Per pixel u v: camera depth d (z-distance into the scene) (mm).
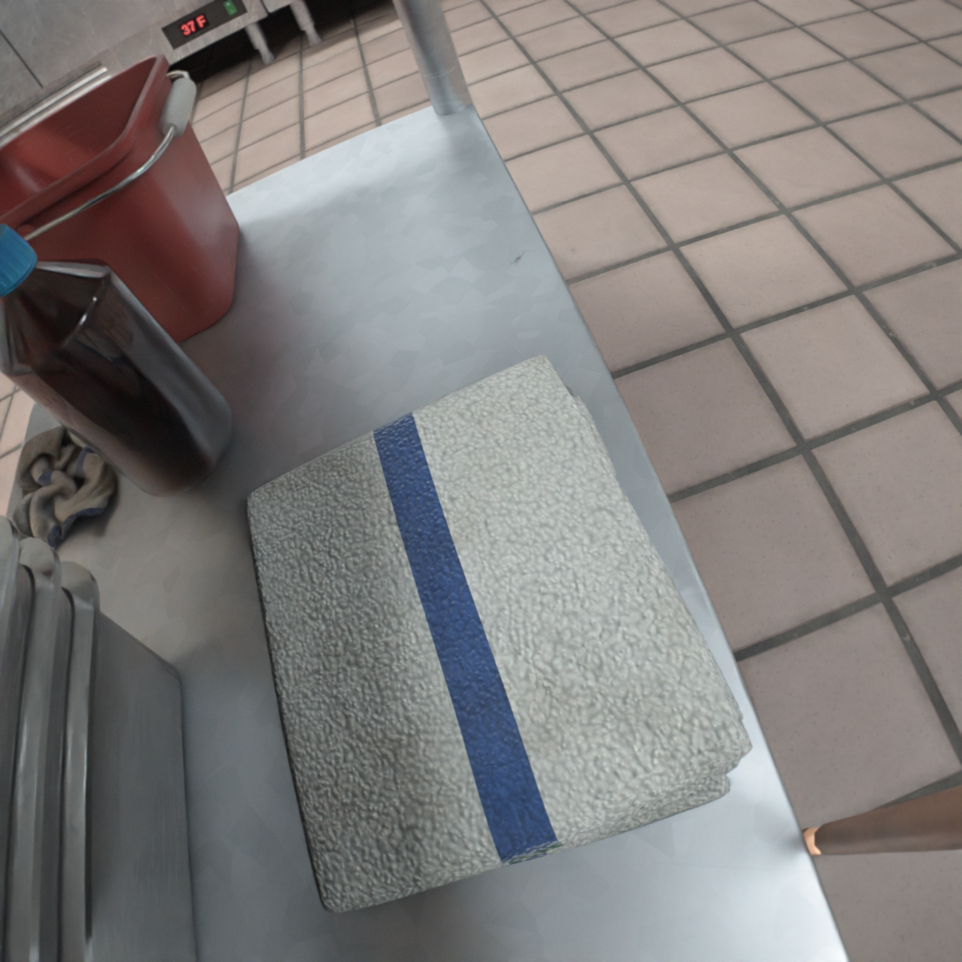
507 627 294
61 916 211
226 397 491
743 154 849
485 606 303
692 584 324
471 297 474
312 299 525
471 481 338
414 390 440
